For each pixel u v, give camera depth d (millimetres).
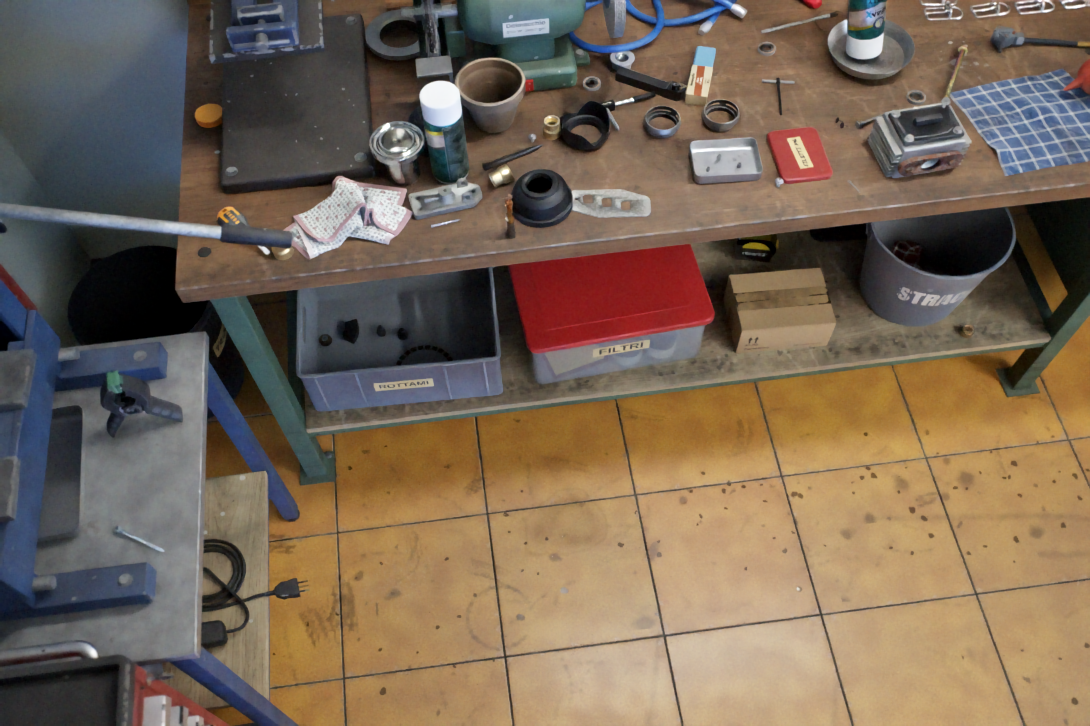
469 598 2304
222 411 1912
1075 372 2559
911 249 2381
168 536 1553
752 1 1975
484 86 1811
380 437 2514
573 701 2185
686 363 2314
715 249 2473
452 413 2272
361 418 2263
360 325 2381
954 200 1723
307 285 1699
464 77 1775
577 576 2324
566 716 2169
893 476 2429
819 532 2363
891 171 1730
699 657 2225
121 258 2367
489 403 2274
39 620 1492
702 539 2361
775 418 2514
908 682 2188
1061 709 2152
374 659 2240
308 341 2257
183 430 1644
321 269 1677
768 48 1910
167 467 1612
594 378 2300
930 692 2176
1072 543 2335
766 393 2550
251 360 1970
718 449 2476
